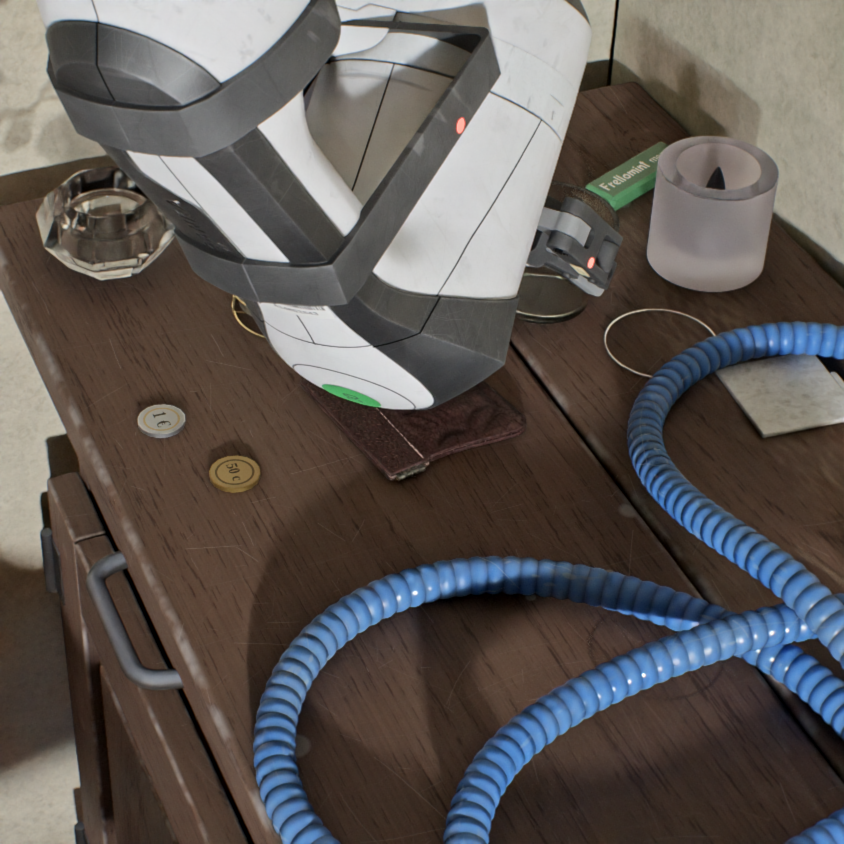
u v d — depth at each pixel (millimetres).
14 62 1125
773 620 844
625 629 886
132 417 987
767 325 1029
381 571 909
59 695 1441
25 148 1161
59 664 1422
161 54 569
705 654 834
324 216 646
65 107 602
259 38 579
